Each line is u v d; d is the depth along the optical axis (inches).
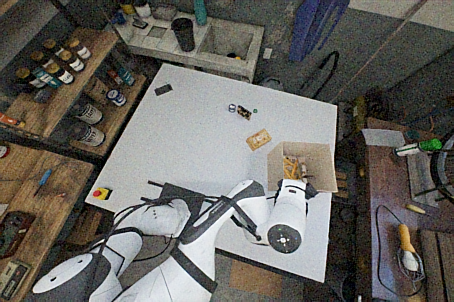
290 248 11.25
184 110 43.75
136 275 56.04
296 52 52.01
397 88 55.61
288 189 16.13
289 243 11.25
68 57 33.99
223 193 36.46
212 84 46.83
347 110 68.28
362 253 32.41
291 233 11.16
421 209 31.59
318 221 34.61
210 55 46.19
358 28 43.75
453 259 24.30
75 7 41.68
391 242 29.57
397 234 30.03
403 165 34.71
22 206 34.84
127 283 55.21
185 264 9.40
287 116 43.40
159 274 9.15
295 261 32.06
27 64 35.71
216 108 44.04
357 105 61.55
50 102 34.90
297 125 42.50
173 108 43.94
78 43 35.63
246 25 50.87
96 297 8.37
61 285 7.54
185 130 41.71
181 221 32.40
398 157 35.34
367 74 56.09
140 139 40.76
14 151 33.85
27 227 32.85
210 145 40.36
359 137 41.73
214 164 38.71
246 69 44.94
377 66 52.30
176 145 40.29
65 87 36.31
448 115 38.78
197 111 43.67
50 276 7.92
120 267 12.87
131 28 50.07
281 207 13.67
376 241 29.62
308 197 17.15
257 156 39.48
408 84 51.70
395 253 28.94
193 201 34.84
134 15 48.01
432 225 30.57
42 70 32.44
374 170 34.27
